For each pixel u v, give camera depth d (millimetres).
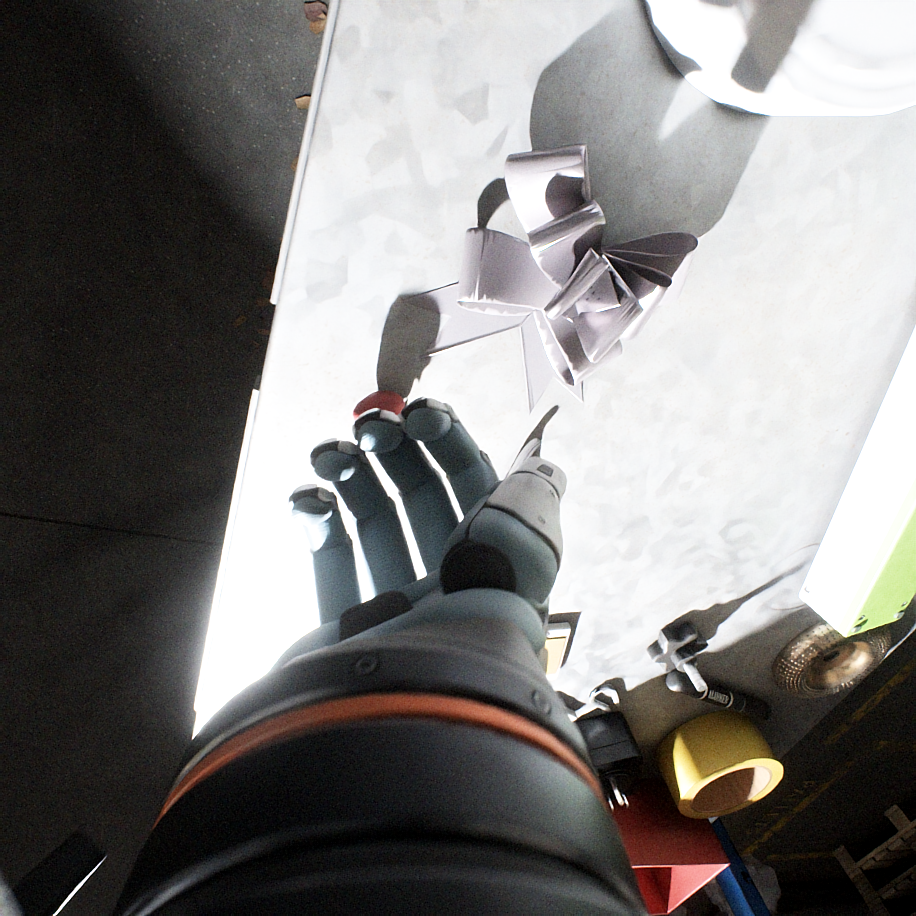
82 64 791
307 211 233
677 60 221
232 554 322
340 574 183
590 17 214
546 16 211
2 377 1003
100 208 890
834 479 378
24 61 778
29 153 835
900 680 2244
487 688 67
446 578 121
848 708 2294
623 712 490
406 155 228
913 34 189
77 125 828
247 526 313
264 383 271
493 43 213
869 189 271
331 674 66
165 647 1430
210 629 481
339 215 236
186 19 785
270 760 56
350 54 207
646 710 495
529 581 122
